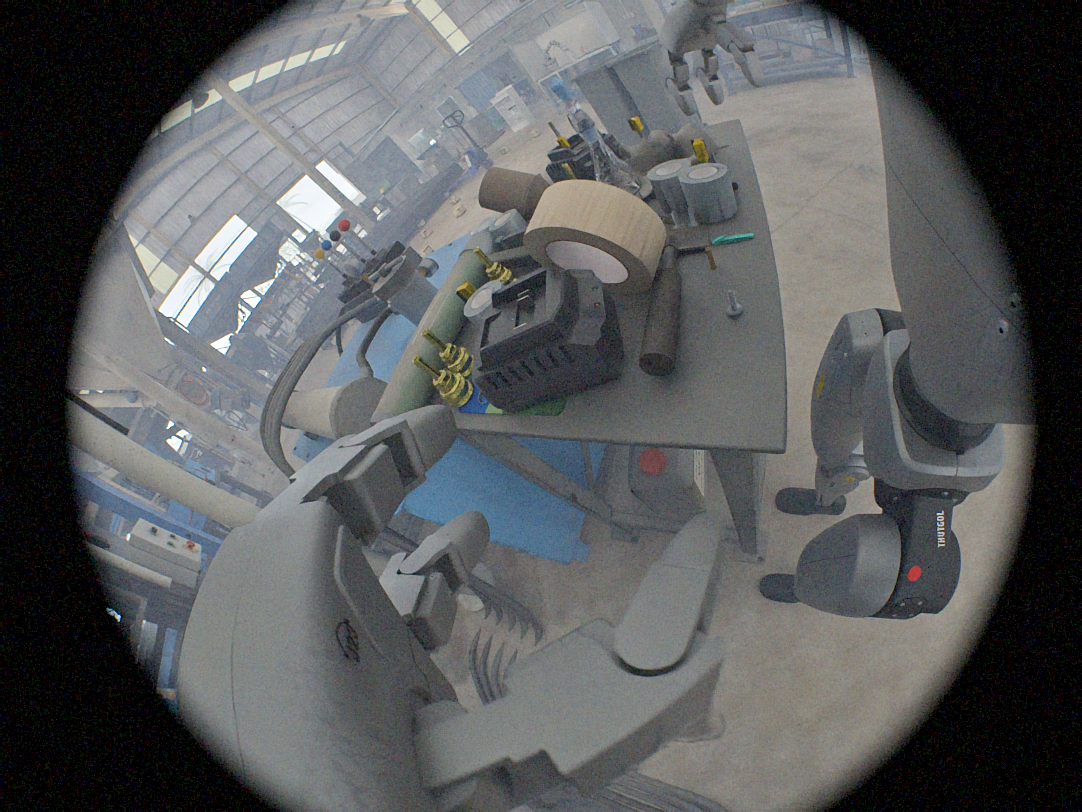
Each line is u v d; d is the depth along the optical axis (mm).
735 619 722
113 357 1816
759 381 217
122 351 2227
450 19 8737
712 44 239
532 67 4715
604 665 51
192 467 1937
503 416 340
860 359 266
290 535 53
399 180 14471
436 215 5120
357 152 12488
